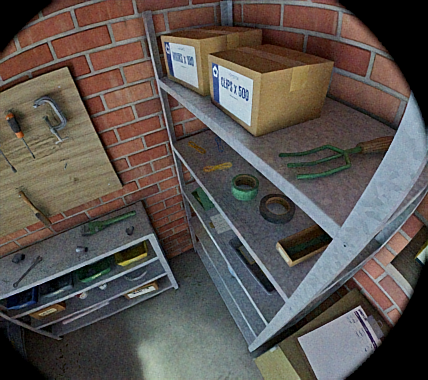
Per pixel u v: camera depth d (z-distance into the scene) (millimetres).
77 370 1347
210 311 1596
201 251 1841
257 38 627
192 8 787
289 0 560
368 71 460
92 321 1523
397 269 388
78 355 1428
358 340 624
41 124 799
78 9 629
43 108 767
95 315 1555
